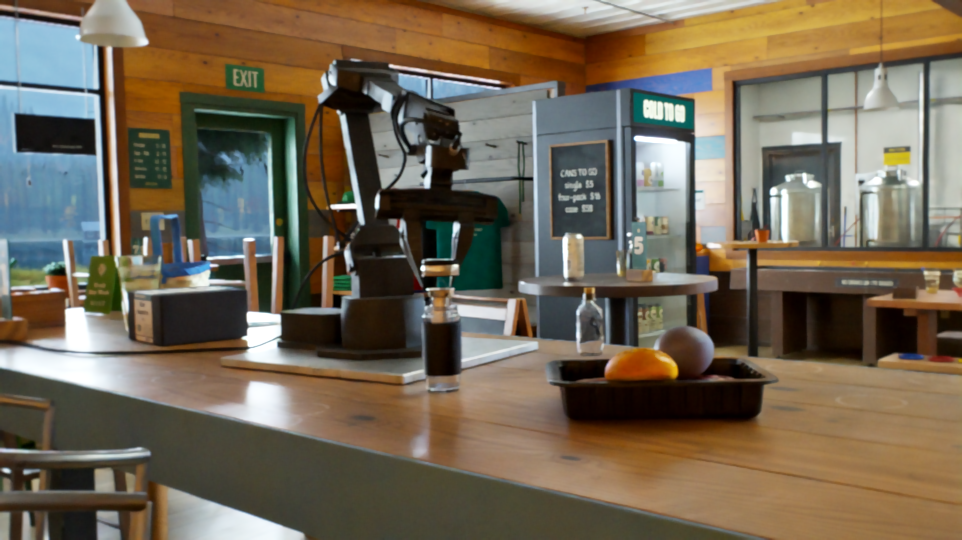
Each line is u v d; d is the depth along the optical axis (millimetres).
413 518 791
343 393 1104
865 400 998
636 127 5273
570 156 5495
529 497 702
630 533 642
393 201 1148
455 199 1145
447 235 6008
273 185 7051
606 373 929
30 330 1873
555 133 5592
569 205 5521
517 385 1134
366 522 833
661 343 992
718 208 8887
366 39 7520
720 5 8489
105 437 1169
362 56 7481
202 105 6403
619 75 9553
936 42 7507
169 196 6232
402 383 1151
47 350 1559
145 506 685
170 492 4319
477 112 6344
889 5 7736
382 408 1011
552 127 5599
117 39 3978
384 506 815
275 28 6849
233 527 3798
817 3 8153
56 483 2012
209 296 1623
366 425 928
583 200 5450
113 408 1150
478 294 6433
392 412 989
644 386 900
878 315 7388
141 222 6085
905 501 647
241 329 1665
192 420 1025
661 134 5483
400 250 1409
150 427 1090
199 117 6563
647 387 915
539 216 5705
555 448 818
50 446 1070
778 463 752
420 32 7982
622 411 917
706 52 8880
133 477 4593
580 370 1050
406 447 834
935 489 673
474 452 810
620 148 5280
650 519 630
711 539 600
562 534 682
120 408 1137
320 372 1228
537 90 6012
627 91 5229
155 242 1917
